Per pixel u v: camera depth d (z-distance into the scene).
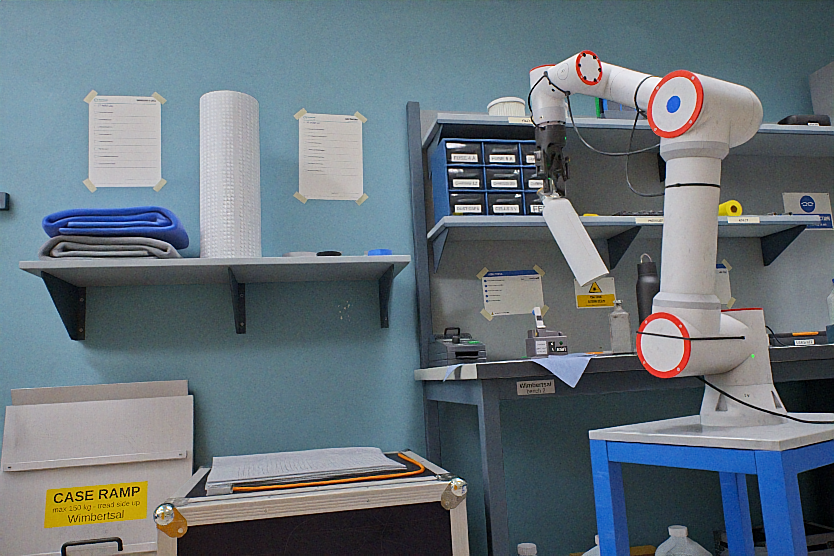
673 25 2.482
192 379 1.917
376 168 2.141
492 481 1.375
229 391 1.933
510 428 2.094
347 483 1.372
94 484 1.765
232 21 2.118
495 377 1.370
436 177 1.998
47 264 1.593
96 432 1.803
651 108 1.155
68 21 2.008
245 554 1.207
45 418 1.788
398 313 2.078
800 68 2.577
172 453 1.810
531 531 2.055
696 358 1.086
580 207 2.233
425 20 2.265
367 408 2.010
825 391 2.176
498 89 2.282
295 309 2.012
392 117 2.181
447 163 2.074
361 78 2.181
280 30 2.148
